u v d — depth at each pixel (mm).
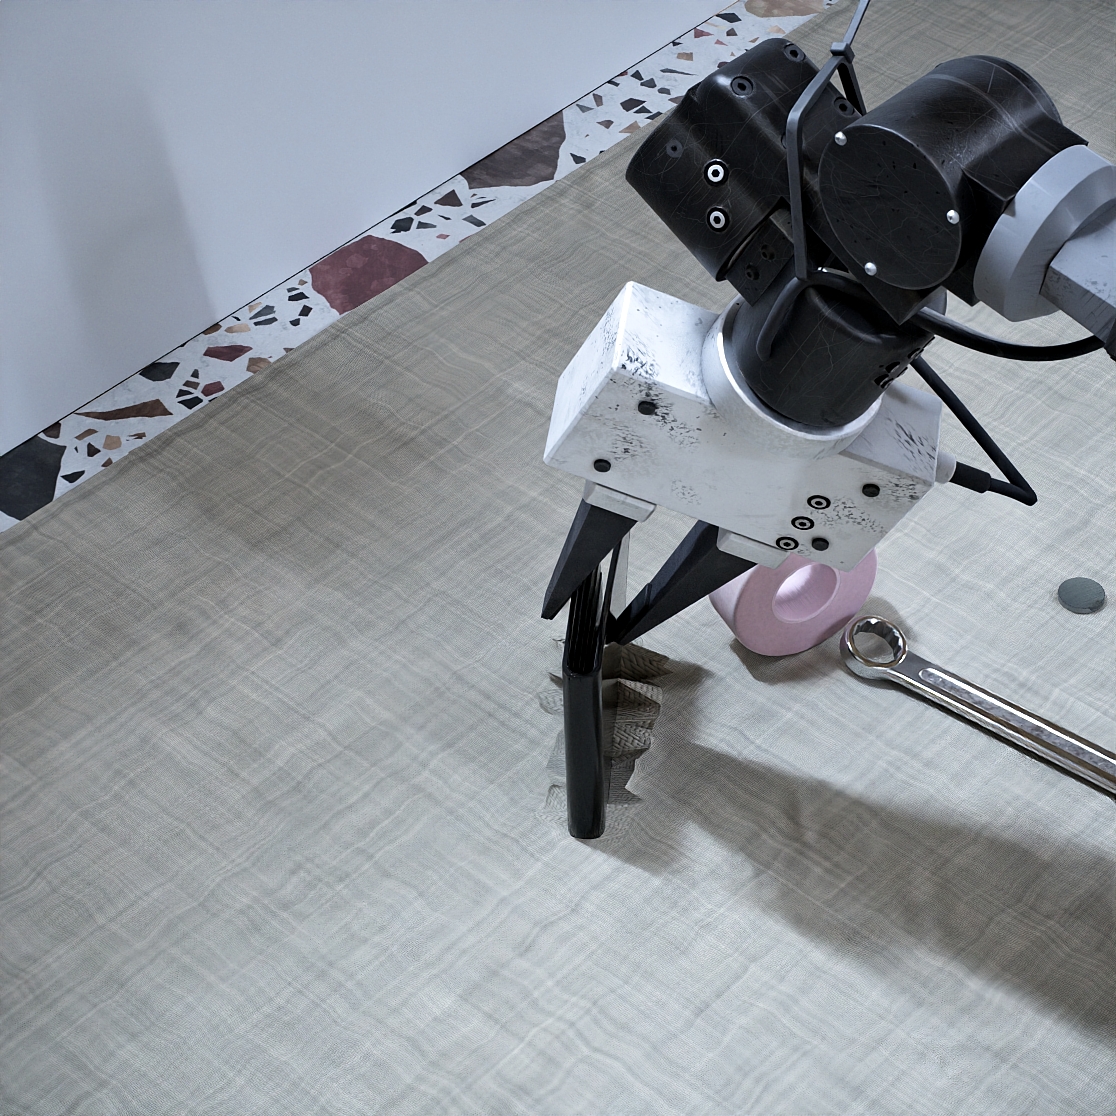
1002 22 1586
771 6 1607
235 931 1106
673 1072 1049
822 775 1159
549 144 1510
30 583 1260
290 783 1164
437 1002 1076
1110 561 1251
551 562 1260
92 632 1235
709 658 1212
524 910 1110
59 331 1319
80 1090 1050
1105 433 1316
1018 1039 1056
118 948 1101
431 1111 1039
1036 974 1079
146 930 1107
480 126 1487
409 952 1095
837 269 927
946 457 1011
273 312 1406
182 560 1268
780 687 1198
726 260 937
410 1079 1050
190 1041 1066
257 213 1386
